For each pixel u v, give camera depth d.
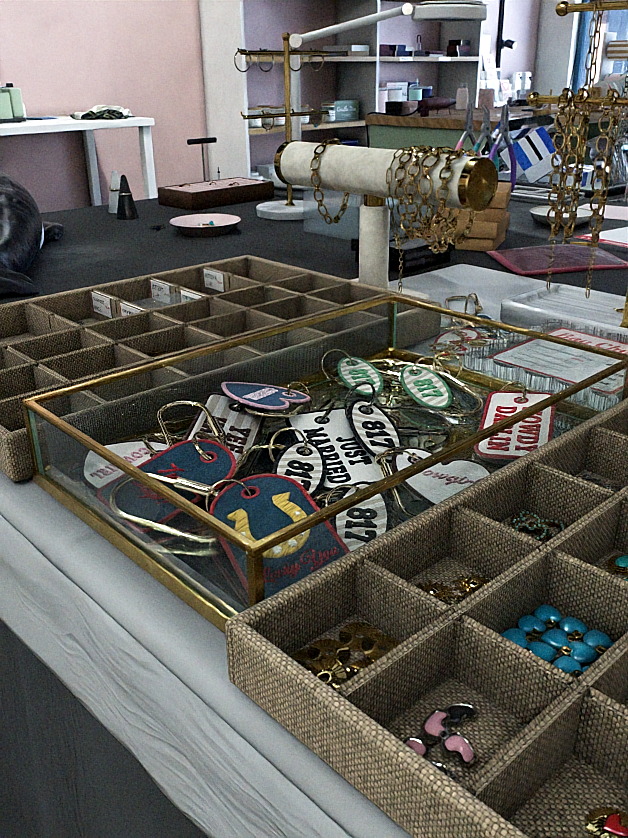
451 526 0.333
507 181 1.371
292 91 1.349
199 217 1.067
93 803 0.499
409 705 0.260
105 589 0.333
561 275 0.810
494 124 2.716
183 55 4.083
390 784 0.216
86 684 0.375
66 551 0.358
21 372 0.492
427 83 5.373
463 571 0.330
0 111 3.184
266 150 4.612
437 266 0.851
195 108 4.223
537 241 0.966
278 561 0.324
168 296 0.677
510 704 0.256
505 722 0.254
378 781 0.220
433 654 0.261
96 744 0.459
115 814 0.475
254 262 0.761
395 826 0.225
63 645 0.388
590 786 0.231
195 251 0.932
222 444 0.410
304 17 4.516
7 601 0.437
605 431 0.399
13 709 0.644
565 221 1.022
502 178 1.463
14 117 3.235
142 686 0.315
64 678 0.399
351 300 0.676
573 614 0.298
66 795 0.521
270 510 0.351
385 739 0.215
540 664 0.245
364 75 4.645
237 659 0.262
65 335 0.557
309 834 0.247
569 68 5.980
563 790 0.230
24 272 0.815
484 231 0.904
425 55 4.960
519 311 0.638
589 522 0.318
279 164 0.724
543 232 1.013
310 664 0.274
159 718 0.312
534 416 0.445
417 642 0.256
